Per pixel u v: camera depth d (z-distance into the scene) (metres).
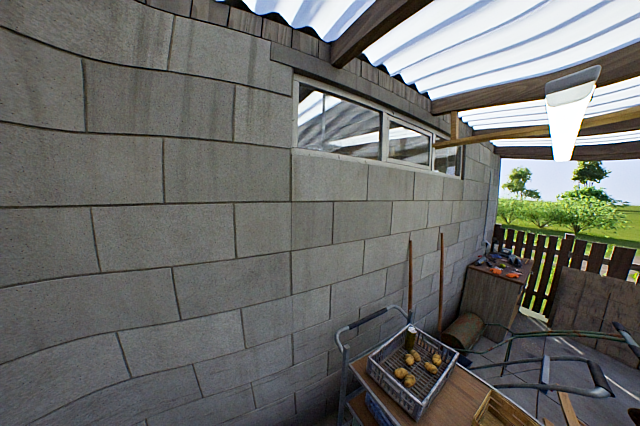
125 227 0.507
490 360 1.492
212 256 0.666
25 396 0.412
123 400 0.516
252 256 0.754
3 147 0.349
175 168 0.571
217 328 0.696
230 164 0.664
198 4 0.512
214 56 0.579
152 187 0.540
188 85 0.553
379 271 1.184
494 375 1.326
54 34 0.366
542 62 0.673
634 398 1.155
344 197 0.960
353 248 1.039
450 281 1.875
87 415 0.473
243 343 0.761
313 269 0.914
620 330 0.889
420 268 1.467
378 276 1.185
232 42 0.600
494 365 1.034
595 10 0.451
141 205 0.532
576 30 0.520
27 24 0.352
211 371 0.694
